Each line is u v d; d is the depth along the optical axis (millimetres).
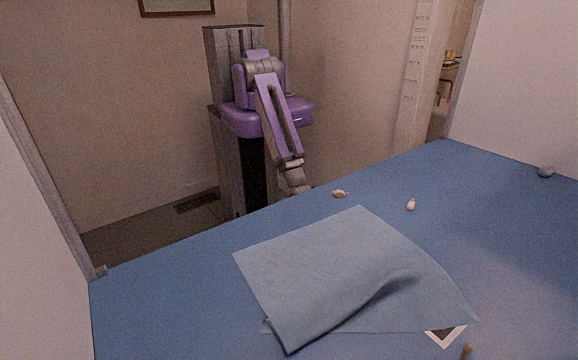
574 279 620
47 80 1598
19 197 412
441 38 1150
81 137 1794
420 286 609
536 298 582
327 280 629
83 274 625
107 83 1763
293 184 1038
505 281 619
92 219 2008
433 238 737
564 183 945
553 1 886
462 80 1161
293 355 497
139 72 1838
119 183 2032
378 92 1381
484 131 1152
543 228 760
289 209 855
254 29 1175
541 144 1012
